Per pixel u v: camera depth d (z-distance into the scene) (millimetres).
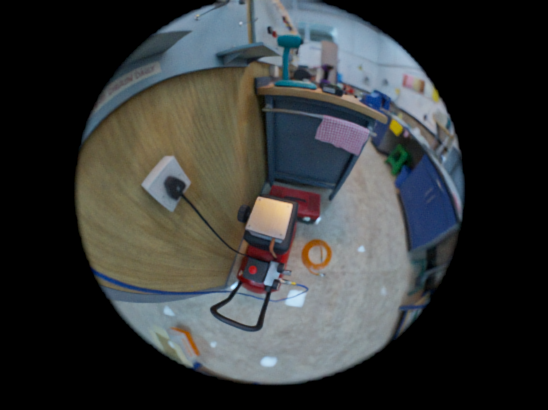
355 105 378
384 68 897
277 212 370
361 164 1362
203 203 369
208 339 311
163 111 146
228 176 497
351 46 1035
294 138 730
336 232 864
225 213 534
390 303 321
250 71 373
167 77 98
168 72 92
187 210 298
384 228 809
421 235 425
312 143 716
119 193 94
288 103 553
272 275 412
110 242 60
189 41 68
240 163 578
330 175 874
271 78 579
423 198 498
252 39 241
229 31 119
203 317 453
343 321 393
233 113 398
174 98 155
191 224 321
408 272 429
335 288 594
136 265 113
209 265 440
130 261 99
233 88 333
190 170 285
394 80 814
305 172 937
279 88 444
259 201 396
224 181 475
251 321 482
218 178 429
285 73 443
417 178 611
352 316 400
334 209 992
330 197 1020
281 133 728
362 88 2109
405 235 693
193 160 287
